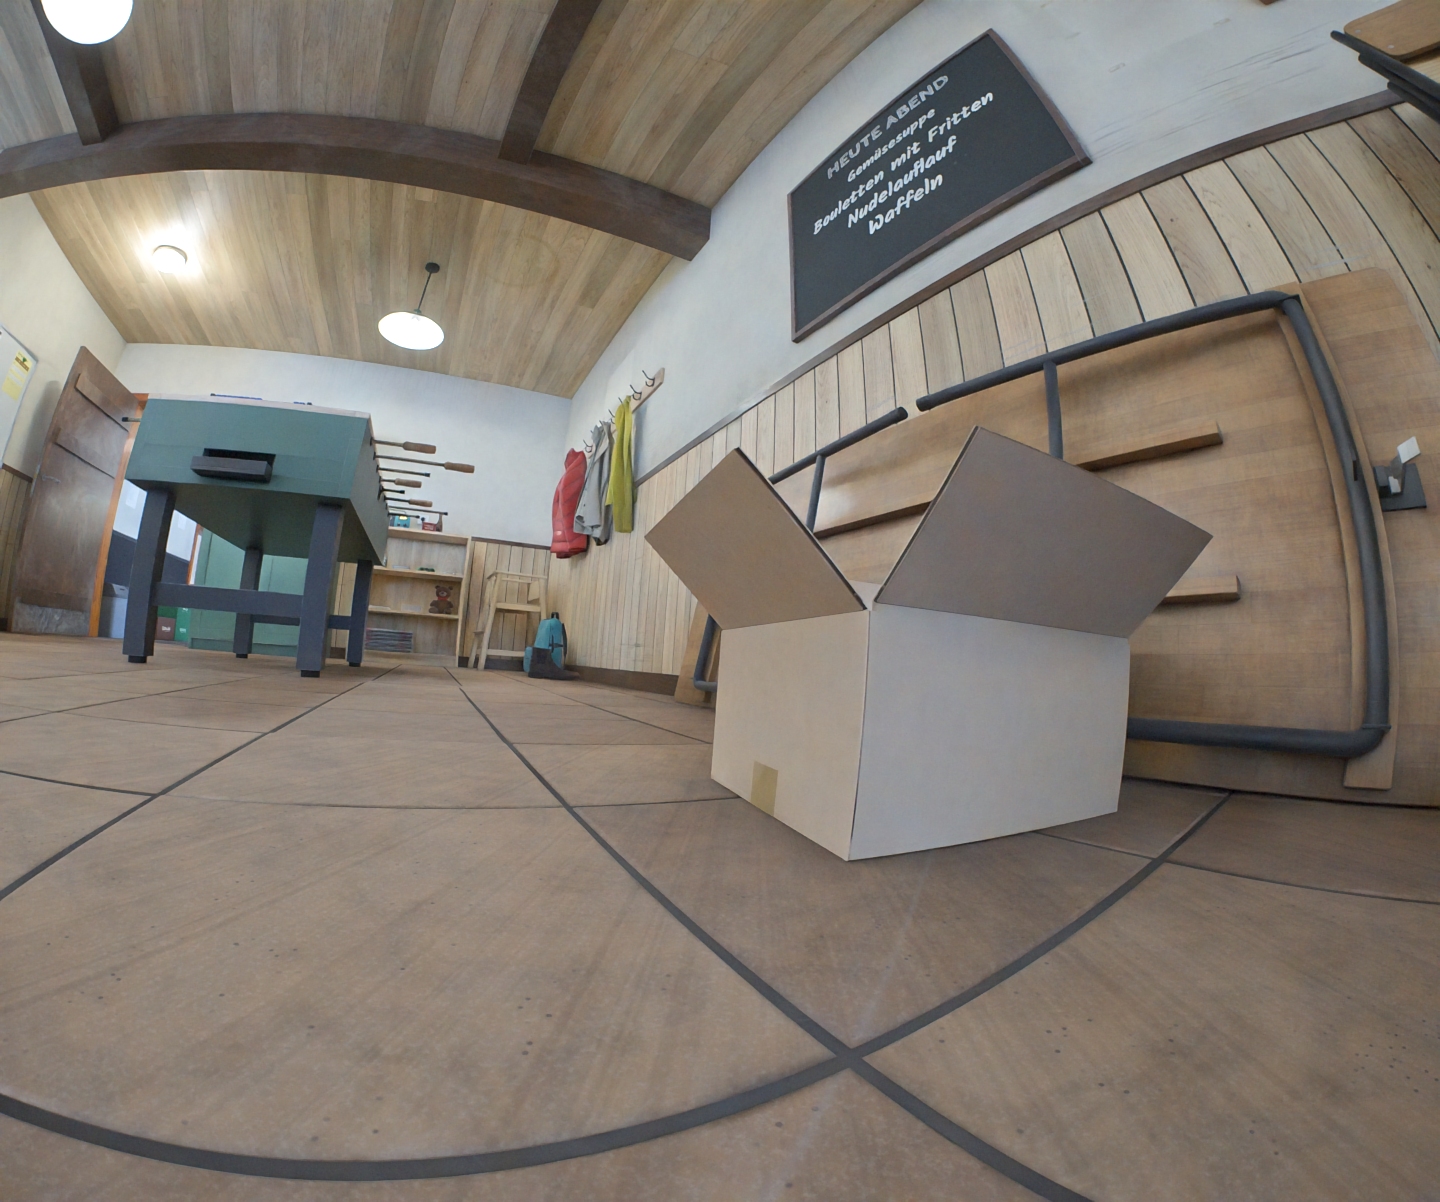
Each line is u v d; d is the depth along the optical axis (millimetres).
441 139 1538
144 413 1102
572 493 3148
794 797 372
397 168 1553
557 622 3163
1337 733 287
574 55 1210
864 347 1215
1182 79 312
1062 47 498
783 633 415
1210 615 476
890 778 309
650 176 1928
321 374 3427
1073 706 363
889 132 1043
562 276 2718
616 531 2601
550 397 4289
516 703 1263
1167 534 302
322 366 3426
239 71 842
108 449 2494
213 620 2778
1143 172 500
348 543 2083
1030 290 784
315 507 1512
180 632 4305
